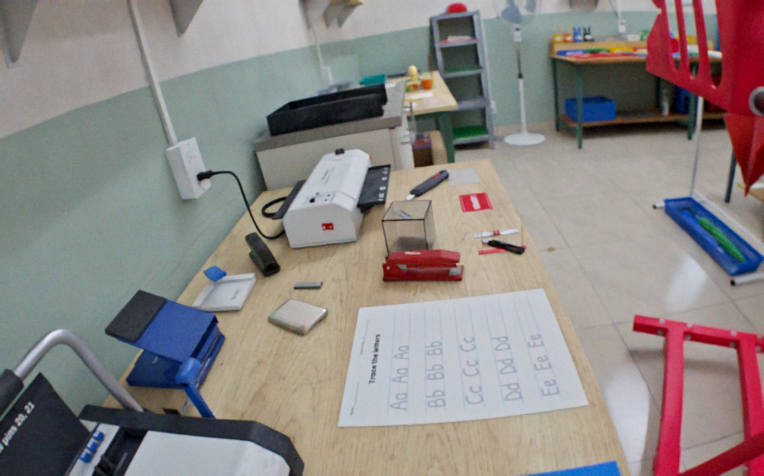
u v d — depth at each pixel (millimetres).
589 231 2009
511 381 431
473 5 3246
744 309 1232
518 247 661
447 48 3471
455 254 623
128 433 361
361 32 3477
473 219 794
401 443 392
